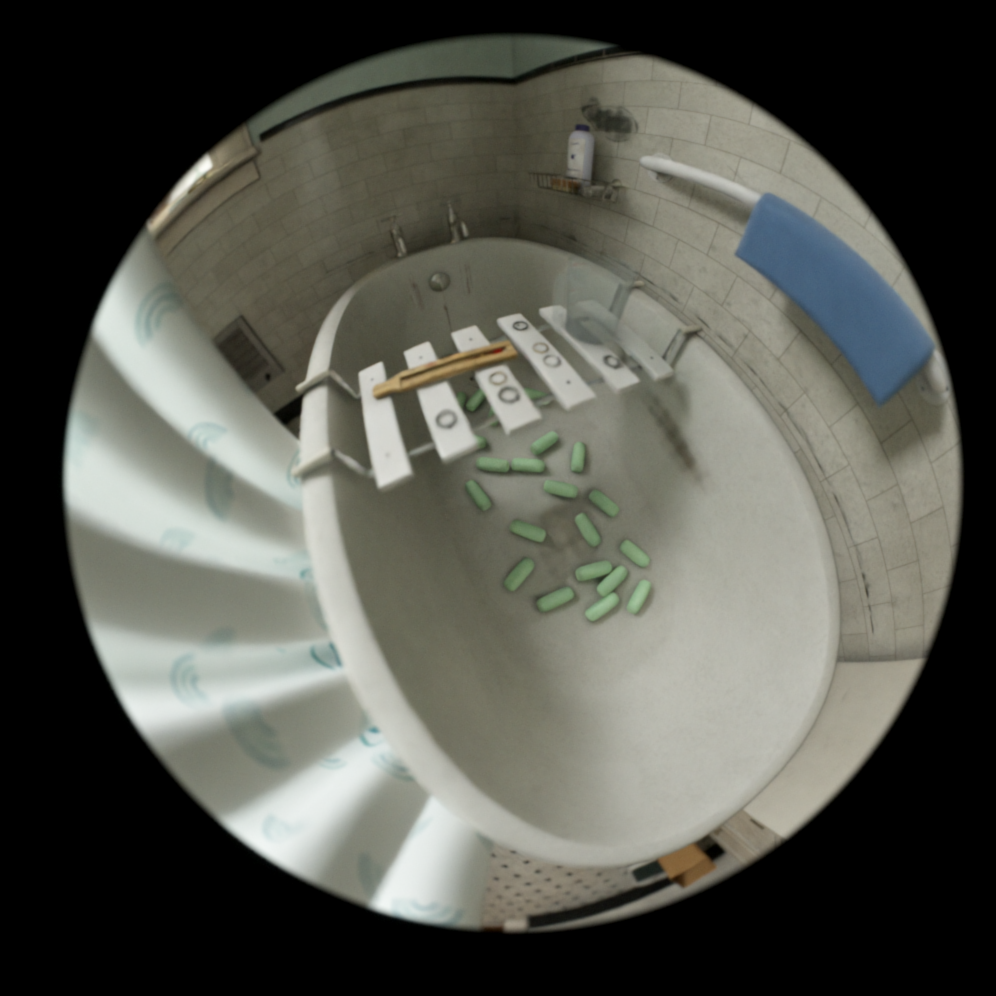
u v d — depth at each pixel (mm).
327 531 255
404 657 241
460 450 351
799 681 172
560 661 528
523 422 365
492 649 497
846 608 203
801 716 122
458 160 430
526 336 444
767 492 328
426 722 188
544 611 561
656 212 312
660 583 589
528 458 742
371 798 93
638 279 488
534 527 631
